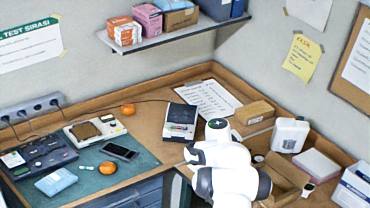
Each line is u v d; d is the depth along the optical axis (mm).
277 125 2136
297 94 2257
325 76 2060
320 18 1907
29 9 1866
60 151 2212
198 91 2531
